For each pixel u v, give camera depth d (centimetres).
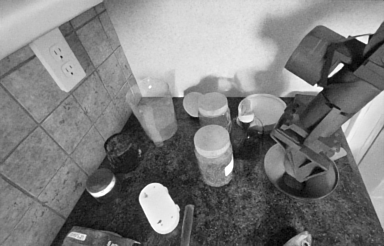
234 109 66.0
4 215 34.8
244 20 53.1
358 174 45.8
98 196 46.4
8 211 35.4
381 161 78.5
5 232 35.0
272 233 39.1
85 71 51.0
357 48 26.2
